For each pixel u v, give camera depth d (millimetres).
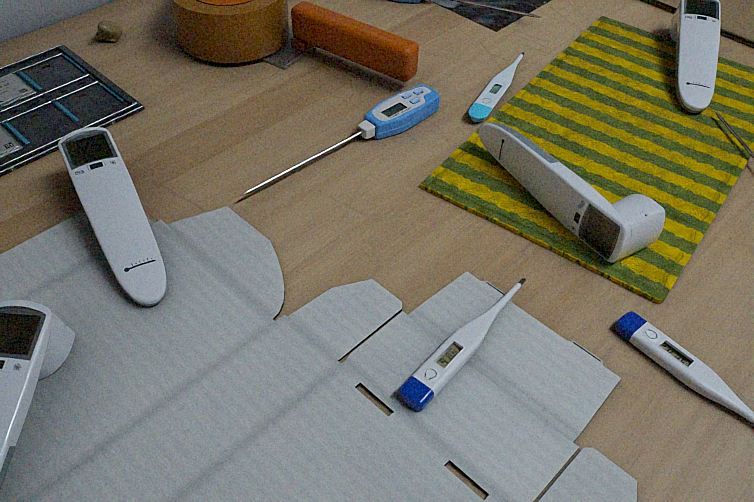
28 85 613
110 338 432
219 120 593
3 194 522
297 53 662
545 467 381
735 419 408
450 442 390
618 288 476
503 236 507
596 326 453
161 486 368
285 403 404
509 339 440
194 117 594
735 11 737
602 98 625
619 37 700
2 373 368
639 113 611
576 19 730
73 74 629
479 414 403
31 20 682
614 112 611
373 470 377
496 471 379
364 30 612
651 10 748
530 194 533
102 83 618
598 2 757
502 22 721
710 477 383
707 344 445
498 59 672
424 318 450
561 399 411
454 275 480
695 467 387
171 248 485
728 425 406
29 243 485
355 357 427
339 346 432
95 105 598
